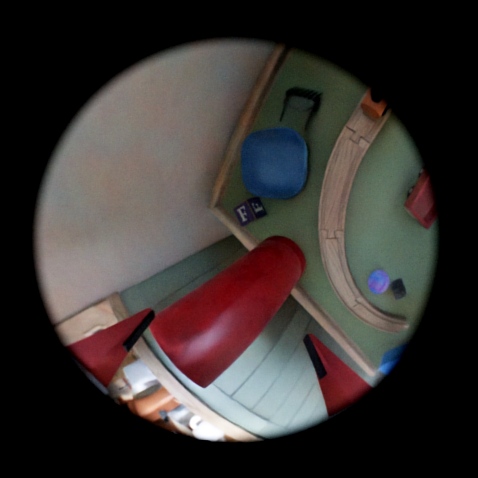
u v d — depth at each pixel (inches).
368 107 2.36
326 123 5.00
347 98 3.46
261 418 7.25
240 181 10.55
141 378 8.53
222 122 7.37
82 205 4.57
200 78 4.01
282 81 4.95
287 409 8.43
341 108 4.01
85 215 5.03
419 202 2.66
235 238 24.46
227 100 6.07
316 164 6.49
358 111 3.36
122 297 11.74
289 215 8.98
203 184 11.16
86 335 9.66
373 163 4.32
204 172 10.16
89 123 2.44
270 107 6.42
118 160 4.84
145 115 4.12
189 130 6.47
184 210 11.92
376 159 4.11
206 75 4.00
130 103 3.15
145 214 8.87
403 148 2.75
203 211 14.20
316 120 5.26
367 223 5.66
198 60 3.02
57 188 2.84
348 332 8.19
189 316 3.40
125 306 11.21
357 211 5.89
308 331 17.33
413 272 3.93
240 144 8.80
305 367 13.21
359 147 4.30
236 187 11.05
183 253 17.72
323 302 9.31
